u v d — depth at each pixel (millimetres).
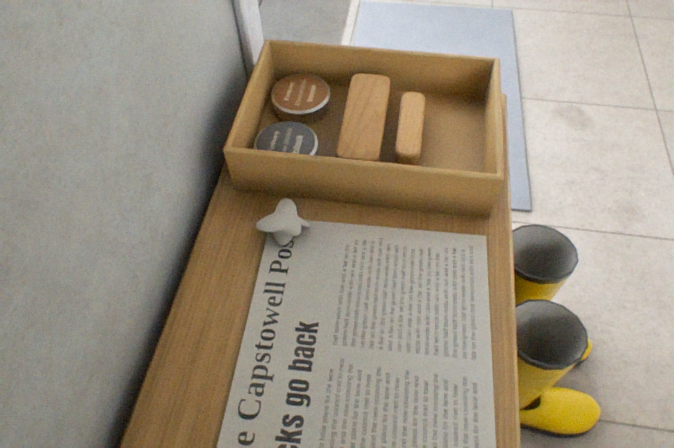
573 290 1049
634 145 1269
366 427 470
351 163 563
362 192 598
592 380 945
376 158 596
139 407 488
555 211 1161
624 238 1117
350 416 475
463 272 558
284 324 528
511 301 542
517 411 481
